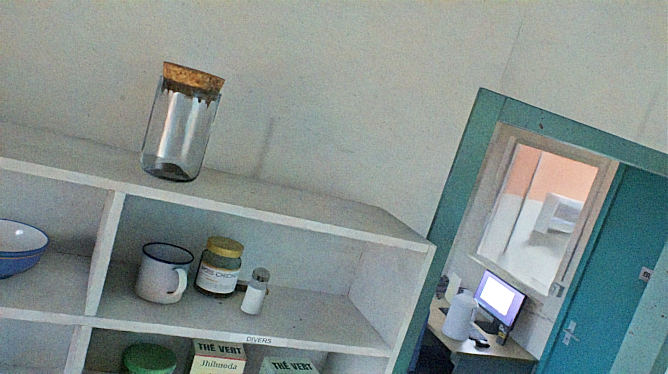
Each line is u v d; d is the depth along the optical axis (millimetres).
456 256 4591
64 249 1029
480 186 4505
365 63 1144
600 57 1344
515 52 1259
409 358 1381
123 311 889
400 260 1099
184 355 1170
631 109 1422
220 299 1043
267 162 1130
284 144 1132
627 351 1804
